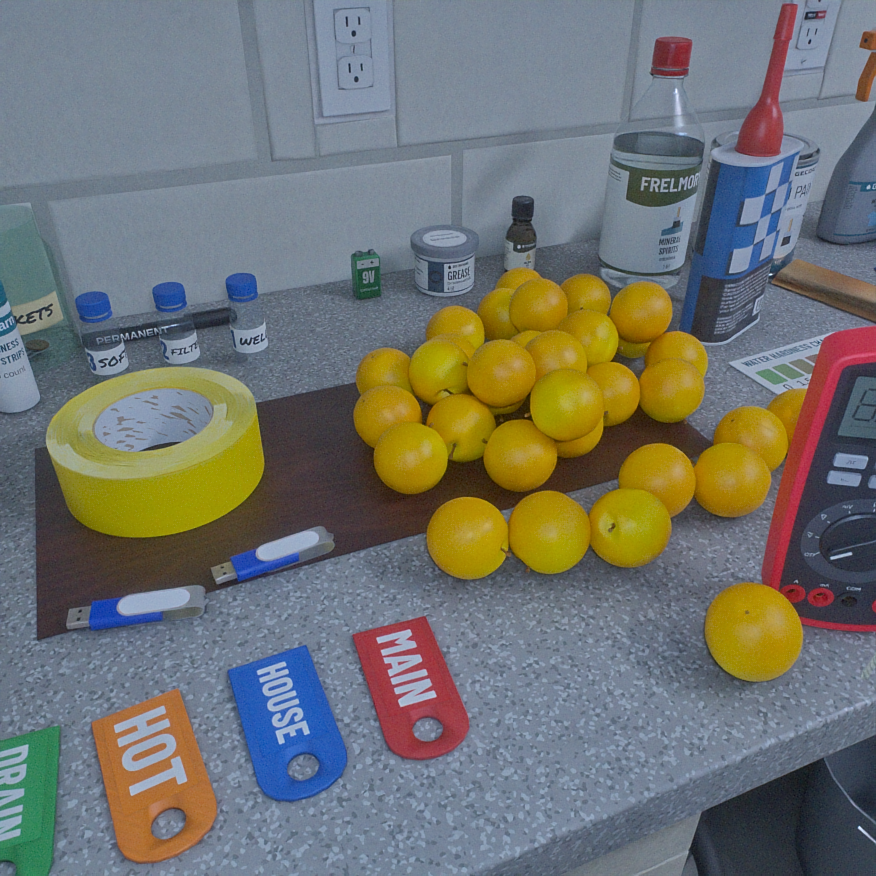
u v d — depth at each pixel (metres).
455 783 0.389
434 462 0.542
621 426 0.636
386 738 0.405
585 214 0.957
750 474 0.520
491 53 0.810
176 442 0.616
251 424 0.552
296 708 0.419
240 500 0.556
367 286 0.816
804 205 0.839
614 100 0.892
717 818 1.314
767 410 0.572
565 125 0.885
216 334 0.761
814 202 1.064
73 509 0.538
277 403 0.661
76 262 0.764
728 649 0.417
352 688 0.434
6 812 0.374
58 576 0.500
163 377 0.600
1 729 0.413
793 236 0.853
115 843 0.365
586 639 0.461
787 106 0.990
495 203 0.902
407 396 0.588
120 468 0.509
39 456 0.601
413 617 0.475
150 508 0.516
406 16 0.760
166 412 0.599
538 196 0.919
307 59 0.748
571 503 0.487
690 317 0.743
